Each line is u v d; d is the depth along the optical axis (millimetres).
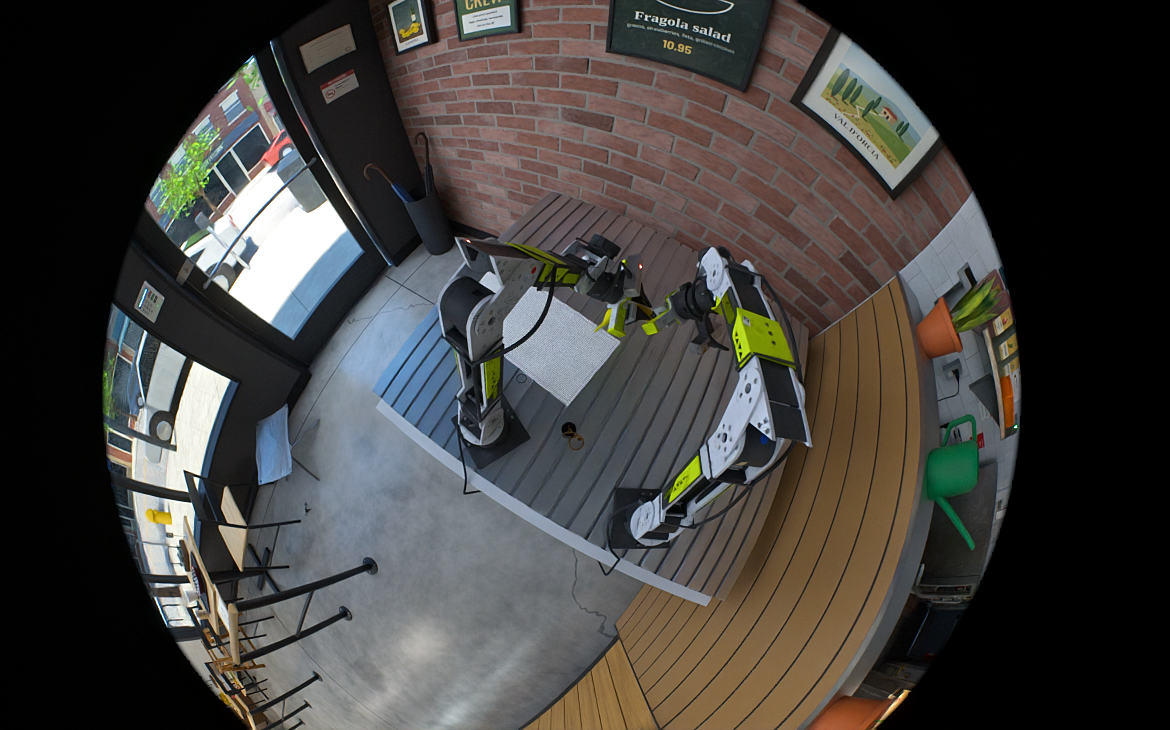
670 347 716
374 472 1291
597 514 595
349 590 1066
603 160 820
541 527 588
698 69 321
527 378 686
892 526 233
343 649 905
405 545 1185
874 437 398
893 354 390
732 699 283
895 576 153
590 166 874
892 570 173
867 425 439
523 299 749
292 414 1368
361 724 613
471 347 306
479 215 1519
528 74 545
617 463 629
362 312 1588
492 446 605
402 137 1004
